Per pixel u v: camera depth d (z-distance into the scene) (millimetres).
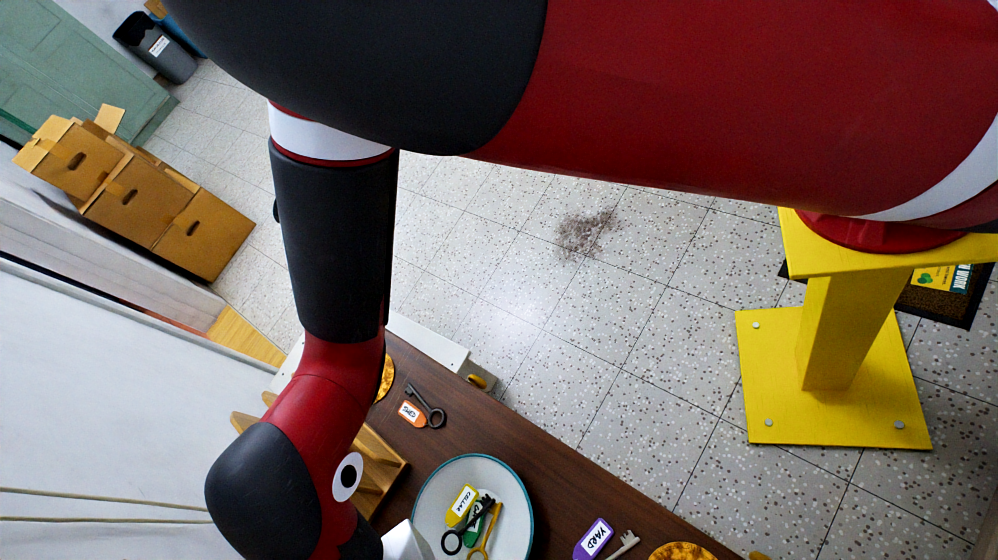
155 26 3910
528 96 163
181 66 4117
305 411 443
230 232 2618
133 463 709
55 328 990
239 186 2986
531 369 1619
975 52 190
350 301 415
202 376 1252
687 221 1618
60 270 1946
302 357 497
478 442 672
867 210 236
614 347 1533
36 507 529
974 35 190
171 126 3879
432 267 2009
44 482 570
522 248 1857
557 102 165
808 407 1230
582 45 154
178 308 2312
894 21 177
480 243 1957
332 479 434
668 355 1451
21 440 615
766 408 1268
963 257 554
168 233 2396
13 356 793
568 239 1787
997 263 1213
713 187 211
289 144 328
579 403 1501
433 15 142
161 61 4006
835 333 926
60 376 820
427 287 1972
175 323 2621
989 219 255
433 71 152
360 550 449
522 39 148
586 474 594
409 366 779
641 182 209
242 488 379
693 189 215
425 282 1988
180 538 617
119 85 3702
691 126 177
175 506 576
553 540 576
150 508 637
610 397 1469
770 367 1306
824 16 167
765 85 170
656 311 1527
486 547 599
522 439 647
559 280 1726
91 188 2178
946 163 207
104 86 3642
